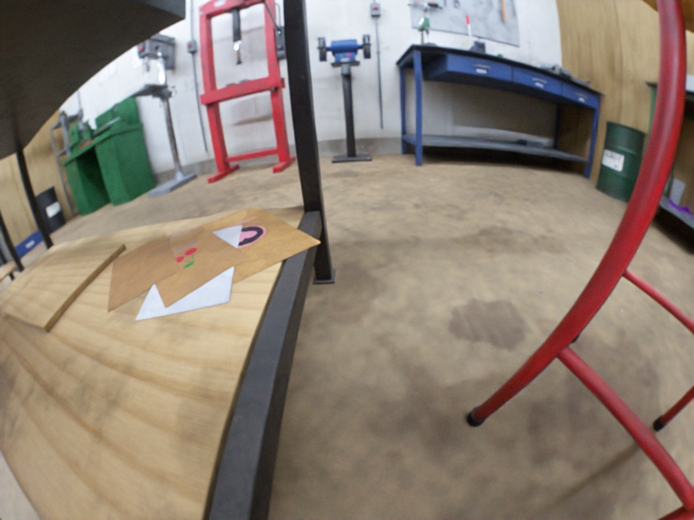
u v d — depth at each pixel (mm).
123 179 1737
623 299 408
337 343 443
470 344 410
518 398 296
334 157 2096
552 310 443
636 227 91
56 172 1714
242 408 160
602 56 977
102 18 132
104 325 225
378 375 378
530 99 1862
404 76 1869
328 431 296
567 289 491
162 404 150
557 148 2093
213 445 129
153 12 210
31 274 360
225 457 122
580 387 271
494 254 662
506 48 1602
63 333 194
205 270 331
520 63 1195
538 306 462
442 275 599
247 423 149
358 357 413
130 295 284
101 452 87
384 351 421
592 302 131
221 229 464
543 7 1215
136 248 429
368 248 736
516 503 156
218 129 1800
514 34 1485
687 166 518
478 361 375
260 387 179
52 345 167
